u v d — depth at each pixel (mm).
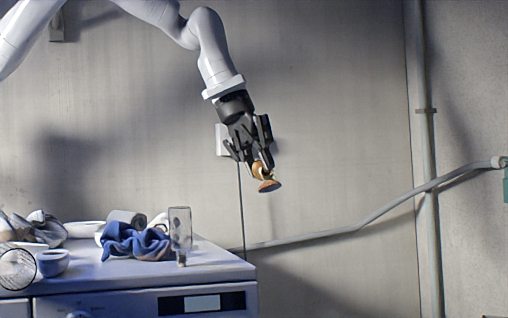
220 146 1776
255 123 1367
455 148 1688
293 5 1850
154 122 1793
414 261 1860
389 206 1811
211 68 1431
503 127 1520
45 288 1114
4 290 1107
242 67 1827
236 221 1808
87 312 1108
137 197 1781
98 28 1786
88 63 1780
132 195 1779
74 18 1780
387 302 1847
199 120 1807
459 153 1674
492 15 1540
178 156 1797
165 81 1801
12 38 1446
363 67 1866
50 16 1441
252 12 1836
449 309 1737
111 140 1779
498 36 1524
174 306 1135
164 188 1790
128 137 1784
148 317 1130
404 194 1803
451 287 1726
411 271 1858
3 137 1747
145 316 1129
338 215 1841
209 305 1141
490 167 1567
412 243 1862
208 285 1145
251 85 1827
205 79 1448
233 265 1173
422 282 1849
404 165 1868
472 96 1618
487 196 1581
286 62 1841
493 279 1572
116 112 1783
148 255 1237
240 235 1808
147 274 1137
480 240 1611
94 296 1121
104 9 1790
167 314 1133
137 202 1780
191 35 1469
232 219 1807
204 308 1140
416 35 1777
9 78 1755
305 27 1851
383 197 1857
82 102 1774
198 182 1801
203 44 1439
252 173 1400
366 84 1865
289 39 1845
